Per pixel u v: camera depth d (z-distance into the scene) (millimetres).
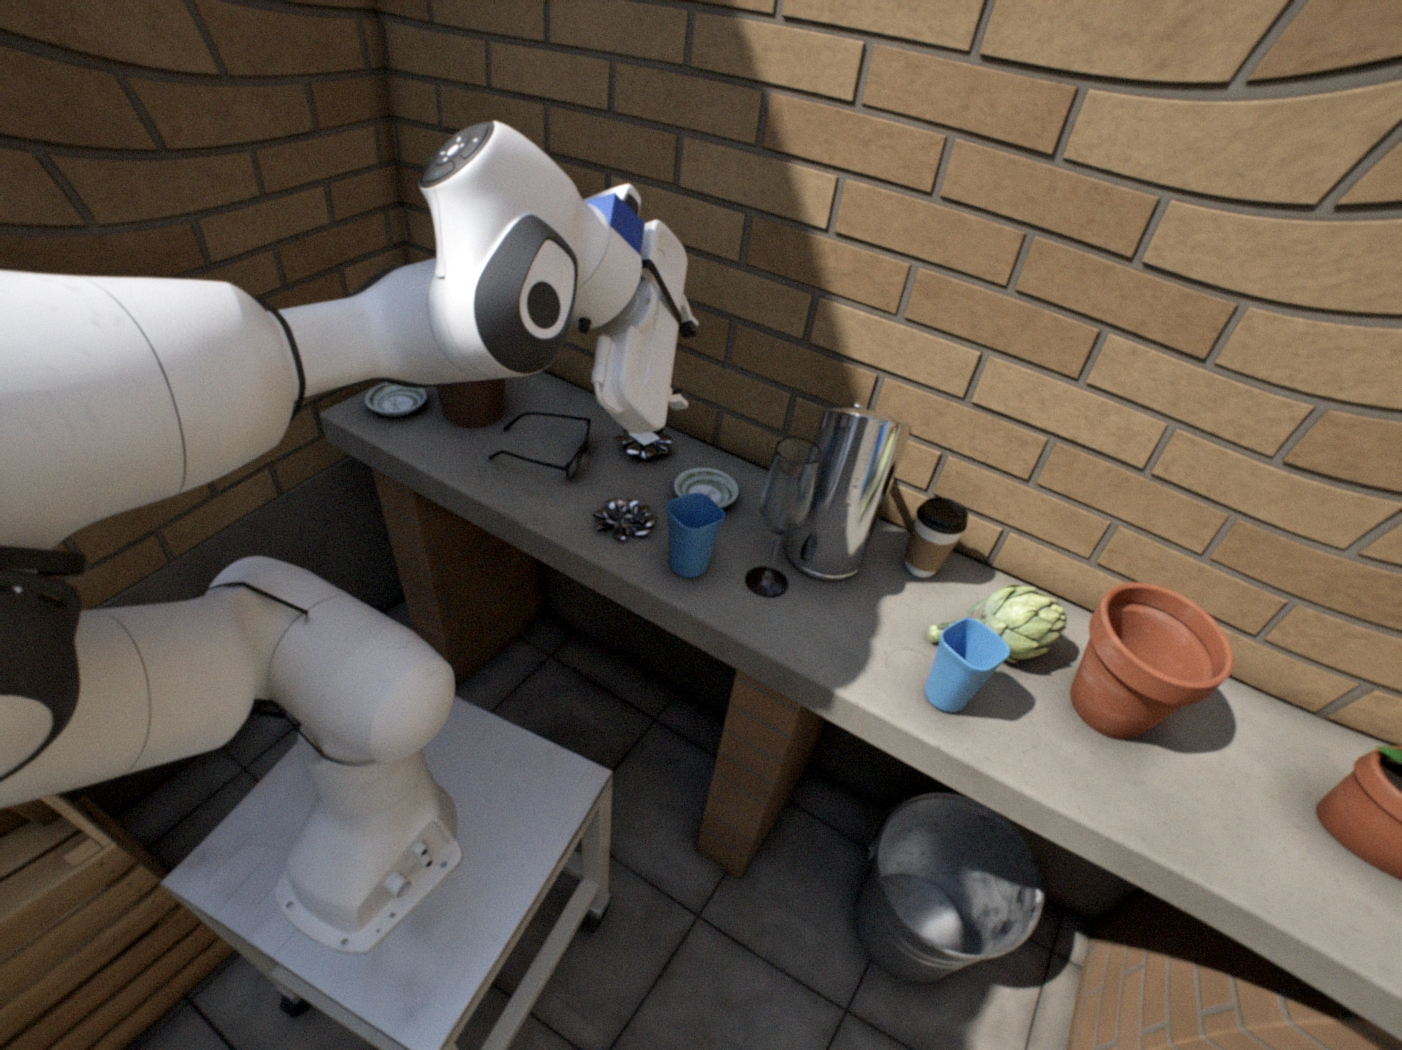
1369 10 590
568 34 917
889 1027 1169
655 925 1267
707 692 1593
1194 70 626
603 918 1267
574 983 1181
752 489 1106
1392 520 732
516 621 1679
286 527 1369
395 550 1357
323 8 1006
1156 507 854
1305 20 598
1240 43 611
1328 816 753
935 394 935
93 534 1040
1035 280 791
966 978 1238
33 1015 911
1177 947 998
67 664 303
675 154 941
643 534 993
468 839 844
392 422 1143
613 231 582
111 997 990
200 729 454
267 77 980
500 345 500
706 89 867
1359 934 685
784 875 1357
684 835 1396
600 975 1195
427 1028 689
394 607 1744
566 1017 1140
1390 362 667
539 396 1240
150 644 426
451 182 477
